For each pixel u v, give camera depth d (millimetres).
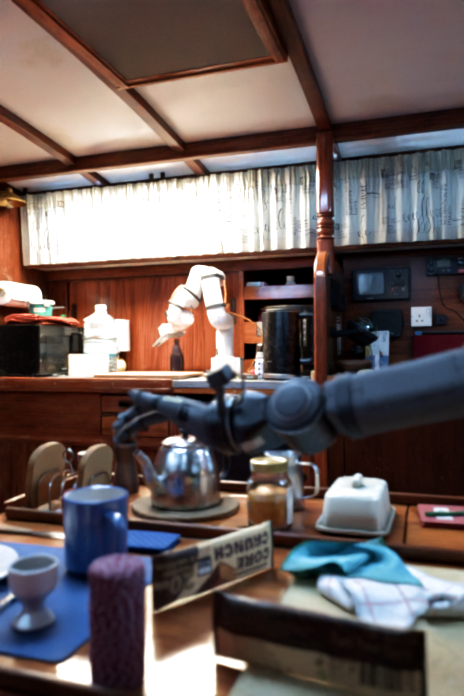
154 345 2833
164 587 625
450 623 584
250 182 2570
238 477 2256
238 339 2891
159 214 2753
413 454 2038
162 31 1573
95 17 1505
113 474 1226
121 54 1694
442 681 482
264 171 2561
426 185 2368
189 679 495
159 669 511
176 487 969
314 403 566
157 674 503
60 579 704
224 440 610
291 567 694
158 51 1678
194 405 651
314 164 2572
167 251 2733
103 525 701
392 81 1936
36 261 2970
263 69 1875
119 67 1771
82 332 2961
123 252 2807
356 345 2682
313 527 910
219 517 956
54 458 1044
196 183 2686
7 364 2695
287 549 814
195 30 1569
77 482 961
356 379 567
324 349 2123
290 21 1564
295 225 2535
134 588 481
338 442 2120
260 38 1612
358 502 865
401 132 2164
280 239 2566
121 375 2432
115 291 3126
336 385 570
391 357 2636
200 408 643
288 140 2293
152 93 2040
